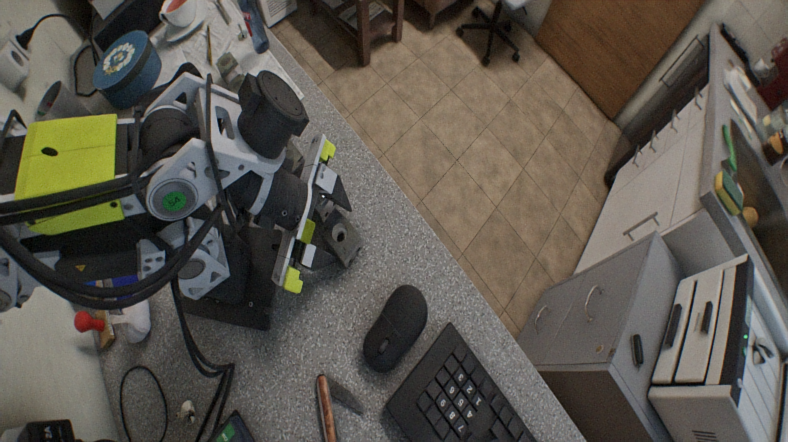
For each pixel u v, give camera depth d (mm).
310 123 481
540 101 1709
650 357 536
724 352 345
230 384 340
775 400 295
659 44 1144
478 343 370
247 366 354
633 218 903
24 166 107
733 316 359
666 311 571
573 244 1388
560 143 1603
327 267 401
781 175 520
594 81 1654
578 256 1367
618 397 535
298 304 383
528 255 1366
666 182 777
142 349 351
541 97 1722
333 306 384
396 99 1663
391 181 446
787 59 499
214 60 540
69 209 120
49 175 117
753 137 563
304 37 1852
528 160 1550
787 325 349
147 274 226
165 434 297
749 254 415
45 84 440
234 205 254
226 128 229
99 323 333
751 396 309
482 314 383
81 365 300
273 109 215
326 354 364
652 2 1067
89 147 144
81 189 125
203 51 553
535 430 331
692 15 907
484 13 1841
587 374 614
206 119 184
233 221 229
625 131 1529
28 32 330
